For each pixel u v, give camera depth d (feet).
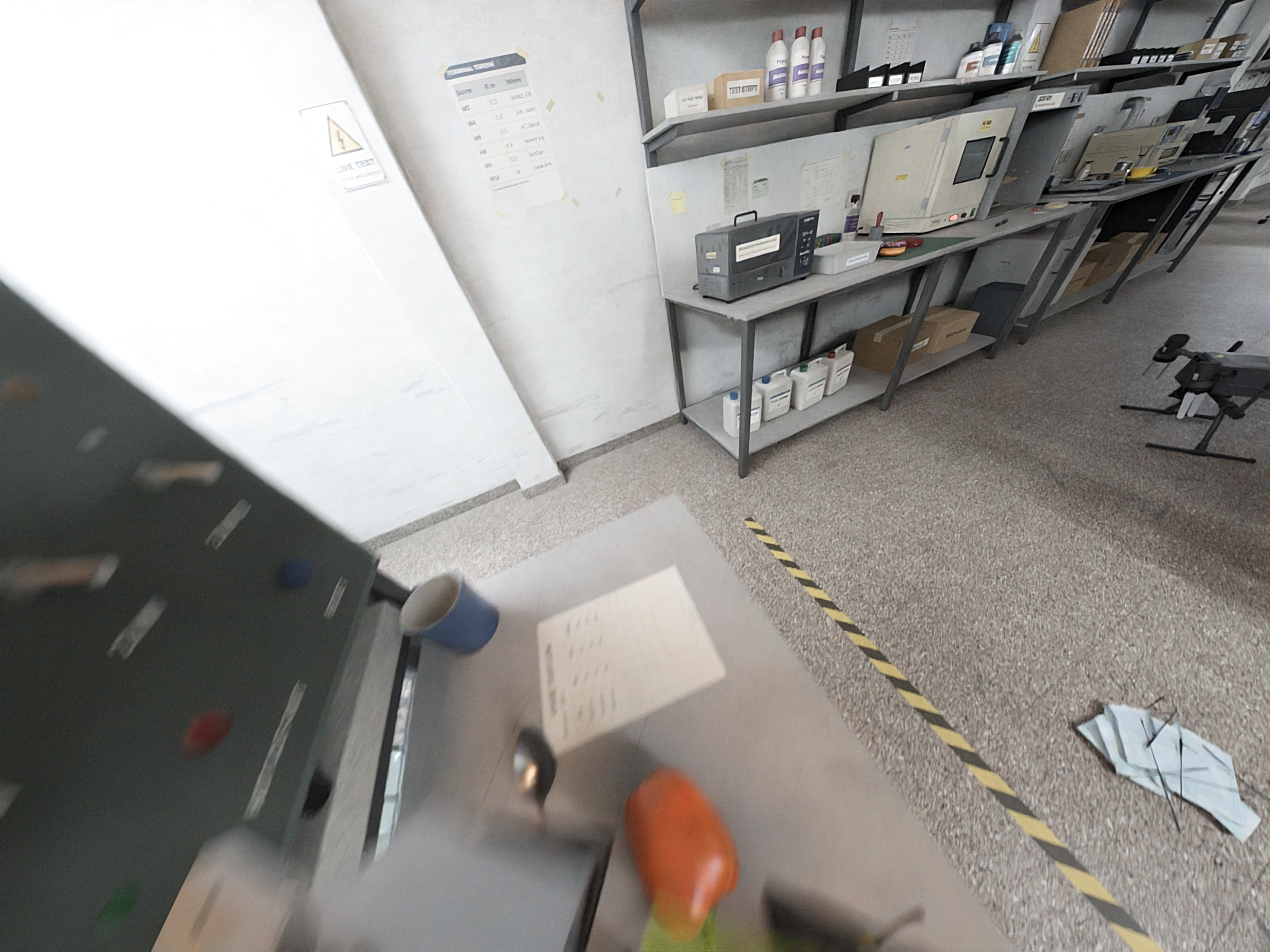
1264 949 1.568
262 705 0.535
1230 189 7.149
